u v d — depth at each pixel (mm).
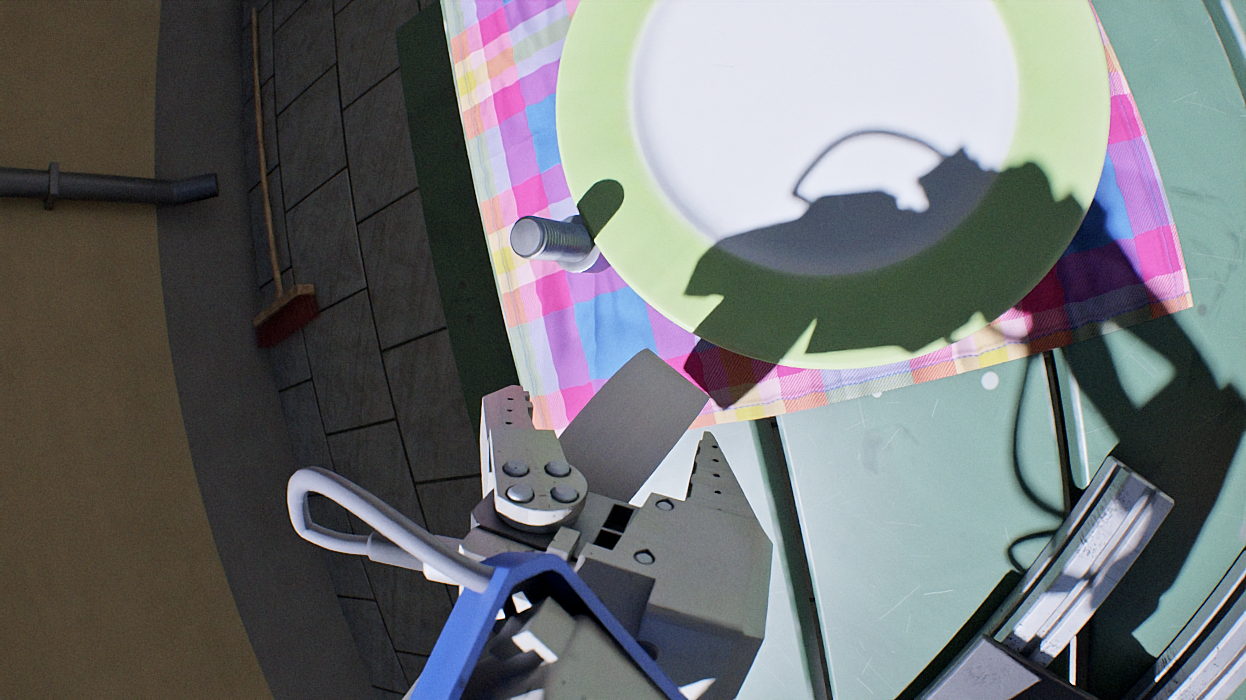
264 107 1630
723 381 285
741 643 97
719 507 145
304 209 1531
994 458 231
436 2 717
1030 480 223
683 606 100
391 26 1337
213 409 1432
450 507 1349
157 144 1373
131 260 1265
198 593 1224
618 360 309
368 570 1536
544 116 317
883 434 253
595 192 281
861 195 241
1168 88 177
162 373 1304
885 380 251
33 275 988
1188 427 186
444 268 734
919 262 224
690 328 264
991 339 228
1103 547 184
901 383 247
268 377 1637
